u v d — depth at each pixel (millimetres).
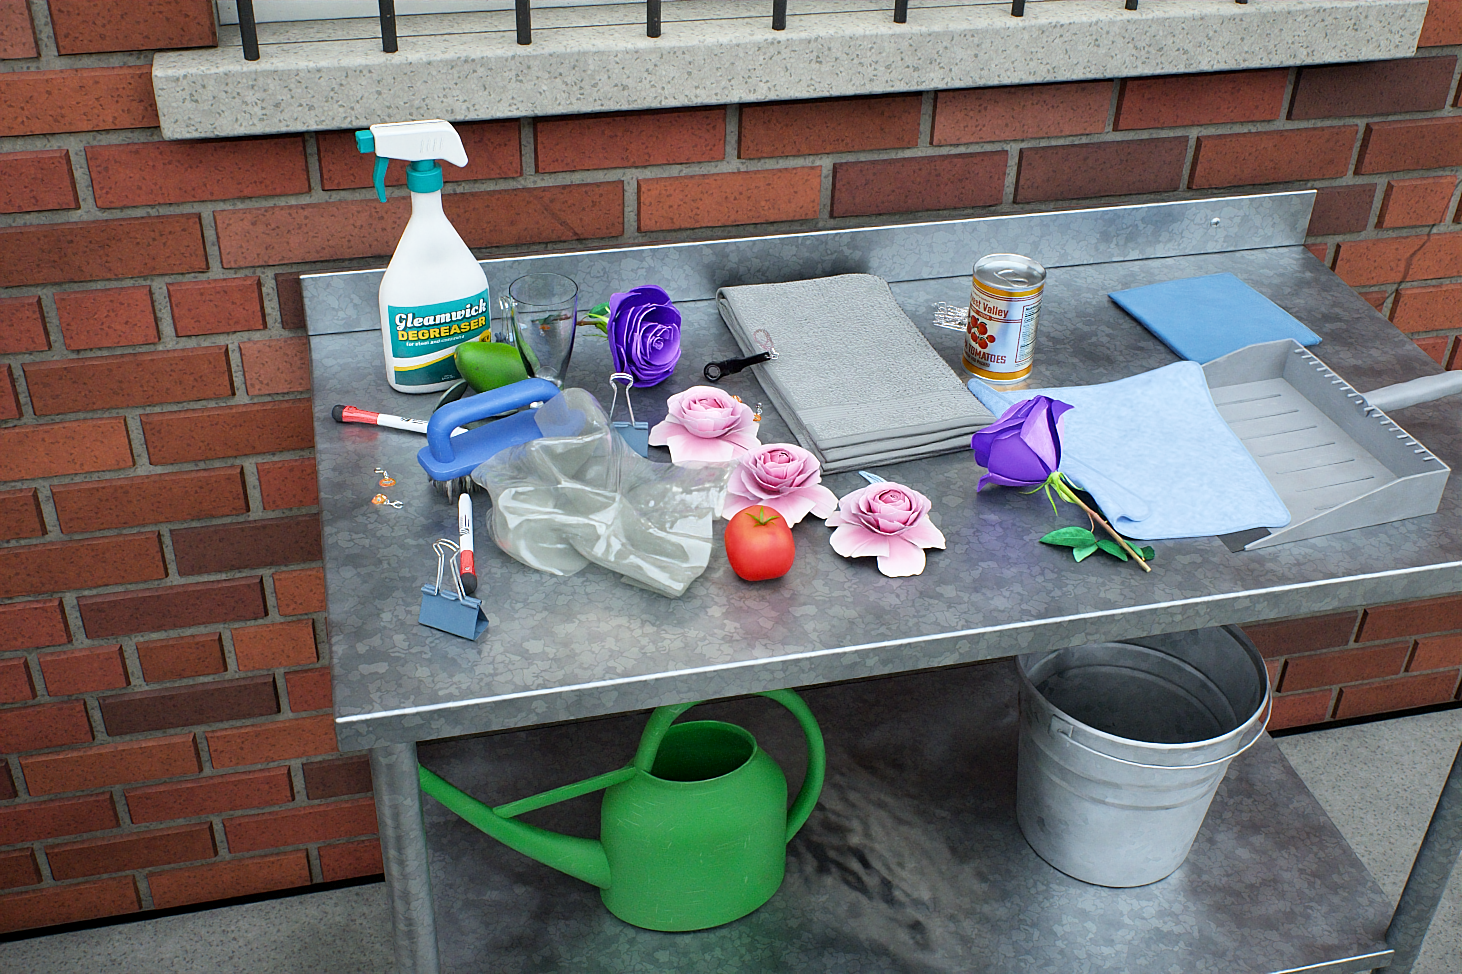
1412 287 2064
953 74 1685
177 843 2092
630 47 1588
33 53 1505
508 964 1780
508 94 1585
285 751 2048
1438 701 2542
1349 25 1764
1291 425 1611
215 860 2134
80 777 1994
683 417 1551
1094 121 1811
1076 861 1882
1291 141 1887
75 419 1731
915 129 1763
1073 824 1848
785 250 1780
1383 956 1830
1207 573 1418
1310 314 1804
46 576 1823
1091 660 1983
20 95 1522
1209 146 1863
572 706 1287
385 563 1397
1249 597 1401
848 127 1743
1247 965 1807
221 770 2050
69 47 1508
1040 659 1943
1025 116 1786
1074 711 2018
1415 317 2085
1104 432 1593
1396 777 2422
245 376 1743
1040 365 1698
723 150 1723
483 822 1712
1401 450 1531
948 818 1974
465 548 1396
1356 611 2385
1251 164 1891
